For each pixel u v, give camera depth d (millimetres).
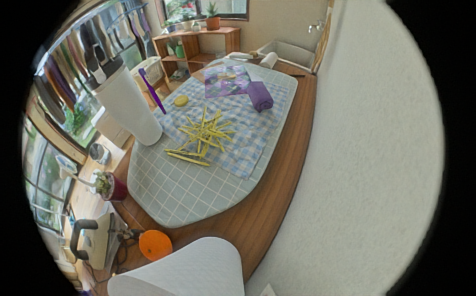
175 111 371
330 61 321
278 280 110
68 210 672
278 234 231
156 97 301
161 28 1131
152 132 288
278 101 379
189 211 239
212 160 291
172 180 271
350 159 119
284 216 258
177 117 358
